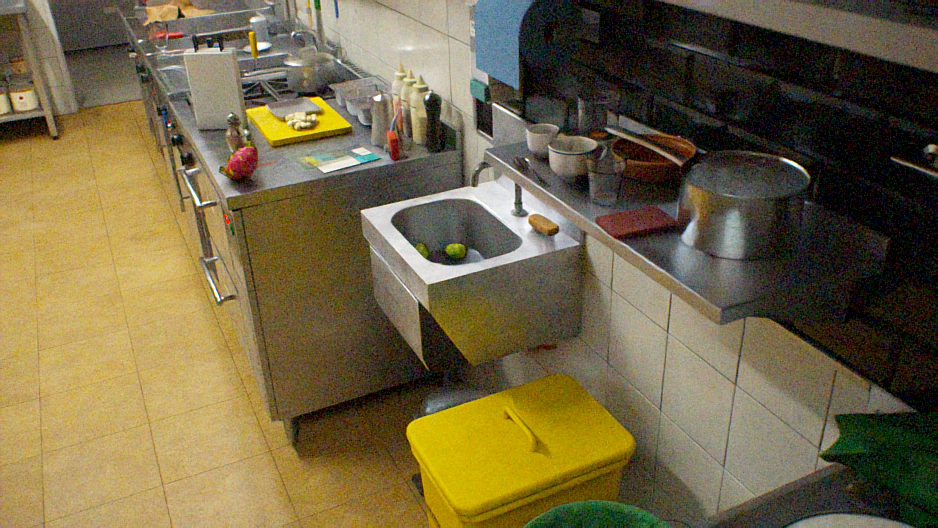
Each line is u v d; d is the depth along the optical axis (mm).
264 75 3269
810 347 1348
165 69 3412
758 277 1134
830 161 1231
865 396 1273
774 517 1154
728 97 1392
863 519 1119
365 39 3047
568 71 1830
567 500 1740
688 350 1667
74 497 2515
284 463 2612
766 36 1283
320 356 2554
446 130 2489
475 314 1891
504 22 1698
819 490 1191
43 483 2575
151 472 2599
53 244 4067
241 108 2671
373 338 2611
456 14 2285
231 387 2976
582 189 1420
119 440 2742
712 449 1672
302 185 2292
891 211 1152
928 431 1140
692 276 1144
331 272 2447
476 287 1860
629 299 1822
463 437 1783
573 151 1481
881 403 1248
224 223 2455
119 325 3378
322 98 2967
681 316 1660
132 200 4510
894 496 1146
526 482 1656
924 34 613
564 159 1411
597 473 1722
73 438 2760
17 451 2713
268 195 2262
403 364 2706
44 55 5722
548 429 1795
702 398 1662
